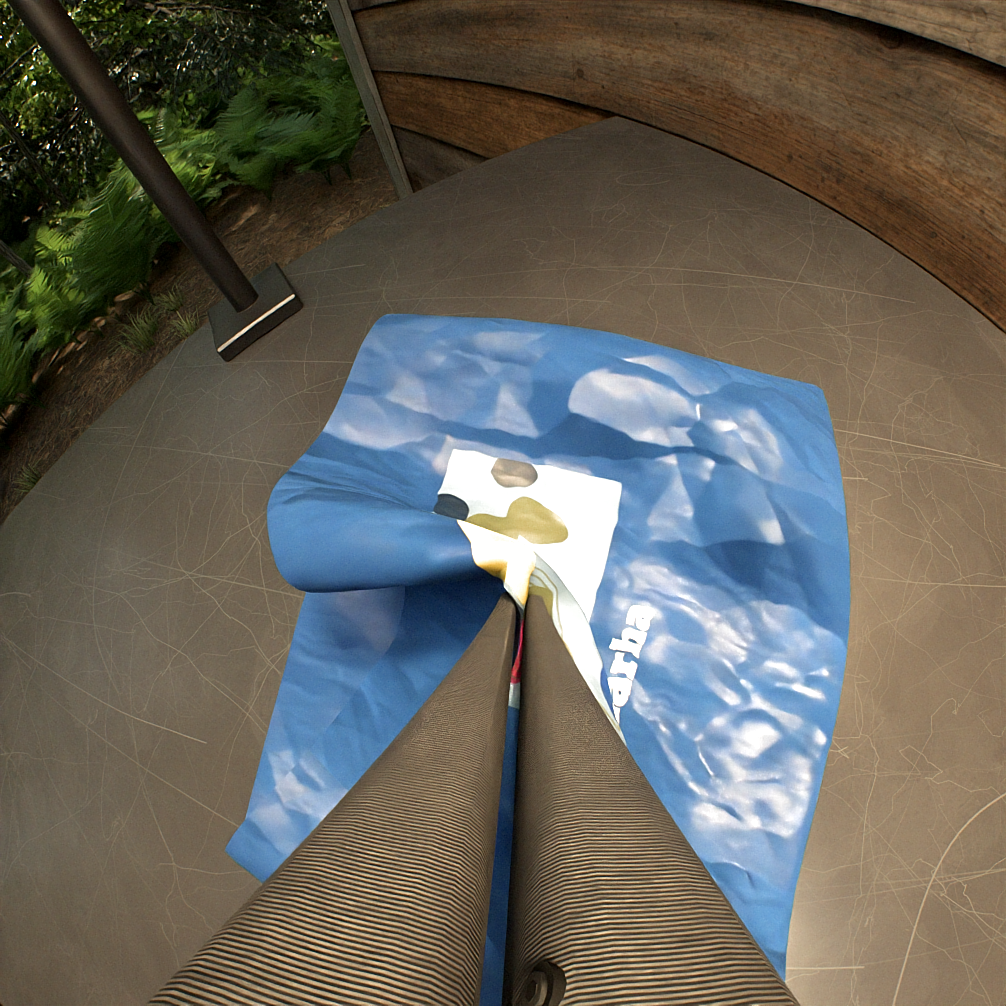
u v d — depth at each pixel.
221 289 0.221
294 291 0.238
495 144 0.675
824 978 0.076
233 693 0.151
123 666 0.163
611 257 0.218
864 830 0.095
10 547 0.220
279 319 0.239
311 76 2.254
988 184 0.169
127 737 0.147
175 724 0.148
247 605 0.166
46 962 0.097
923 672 0.111
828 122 0.243
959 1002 0.057
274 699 0.148
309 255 0.274
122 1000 0.091
